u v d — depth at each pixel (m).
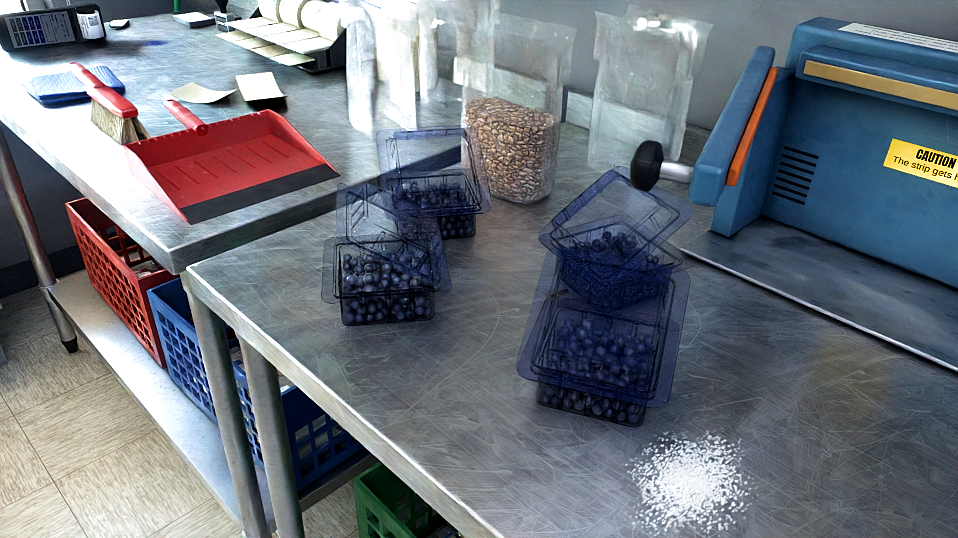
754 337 0.779
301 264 0.886
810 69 0.826
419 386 0.702
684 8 1.114
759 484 0.606
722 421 0.669
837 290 0.843
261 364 0.938
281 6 1.670
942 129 0.796
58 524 1.596
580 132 1.277
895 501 0.594
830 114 0.876
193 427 1.529
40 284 1.961
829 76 0.814
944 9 0.872
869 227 0.893
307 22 1.625
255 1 1.962
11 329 2.185
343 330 0.775
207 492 1.679
